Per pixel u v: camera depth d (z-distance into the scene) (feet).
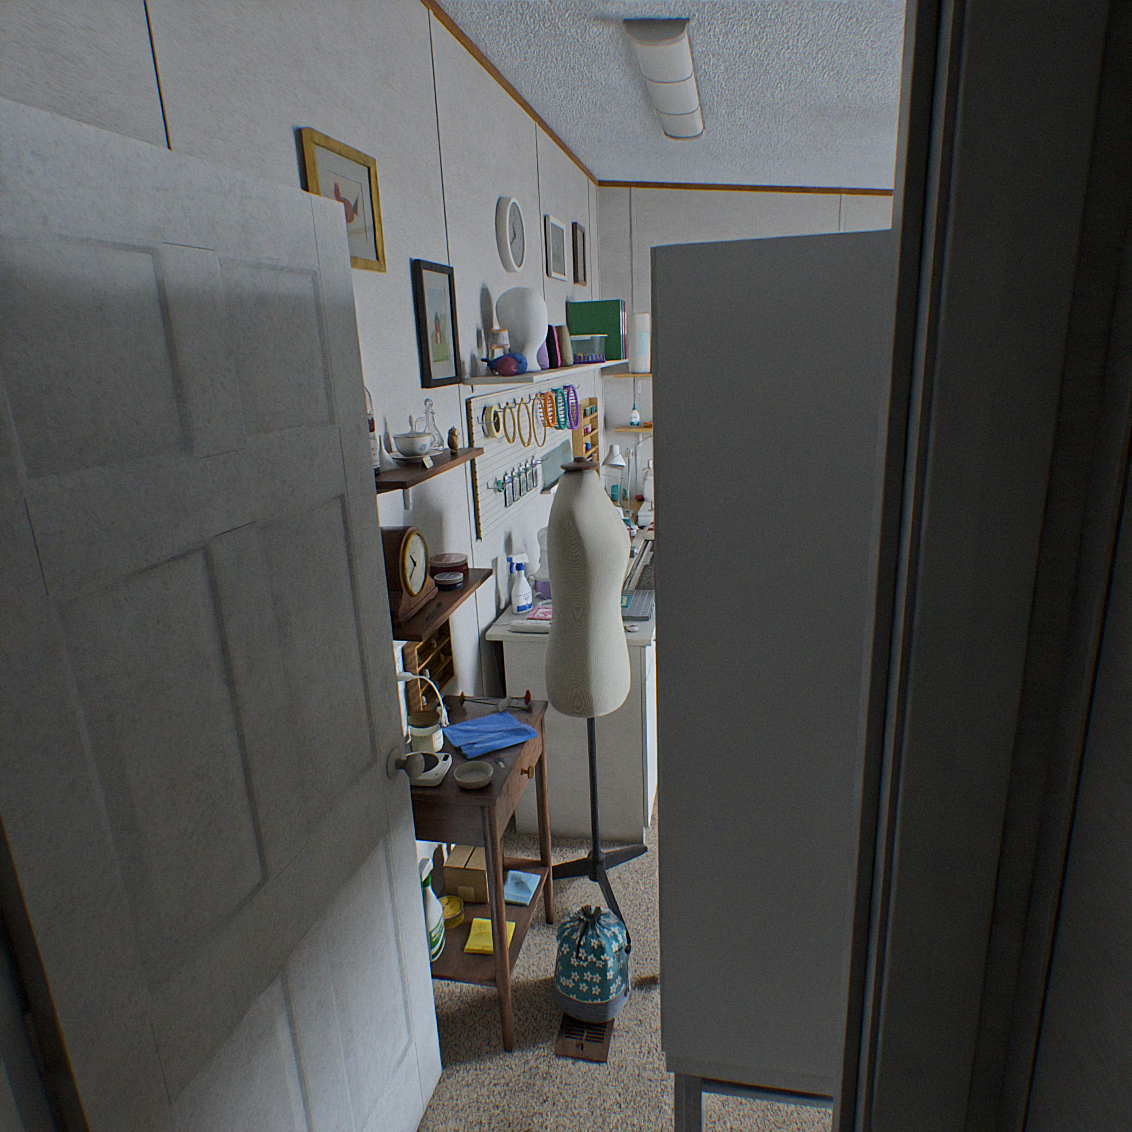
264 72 4.713
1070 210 1.177
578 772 9.137
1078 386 1.272
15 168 2.590
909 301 1.374
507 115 9.587
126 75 3.660
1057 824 1.402
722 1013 3.238
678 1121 3.515
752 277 2.429
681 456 2.625
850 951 1.771
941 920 1.553
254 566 3.863
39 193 2.677
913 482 1.379
